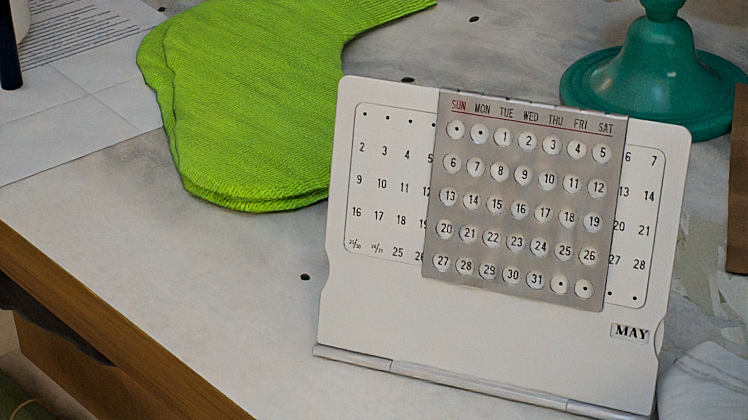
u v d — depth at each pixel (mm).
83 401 1412
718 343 610
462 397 587
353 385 597
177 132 754
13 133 784
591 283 563
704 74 773
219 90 786
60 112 802
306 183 707
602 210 555
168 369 626
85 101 811
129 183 738
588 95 779
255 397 593
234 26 853
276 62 811
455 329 589
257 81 793
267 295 652
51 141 775
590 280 563
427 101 574
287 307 644
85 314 674
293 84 789
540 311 574
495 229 574
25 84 831
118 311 646
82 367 1380
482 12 892
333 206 598
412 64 837
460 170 573
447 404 585
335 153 593
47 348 1431
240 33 844
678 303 636
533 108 557
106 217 712
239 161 722
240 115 762
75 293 674
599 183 555
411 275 591
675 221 547
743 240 669
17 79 823
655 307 557
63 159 758
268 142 737
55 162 756
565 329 572
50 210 719
